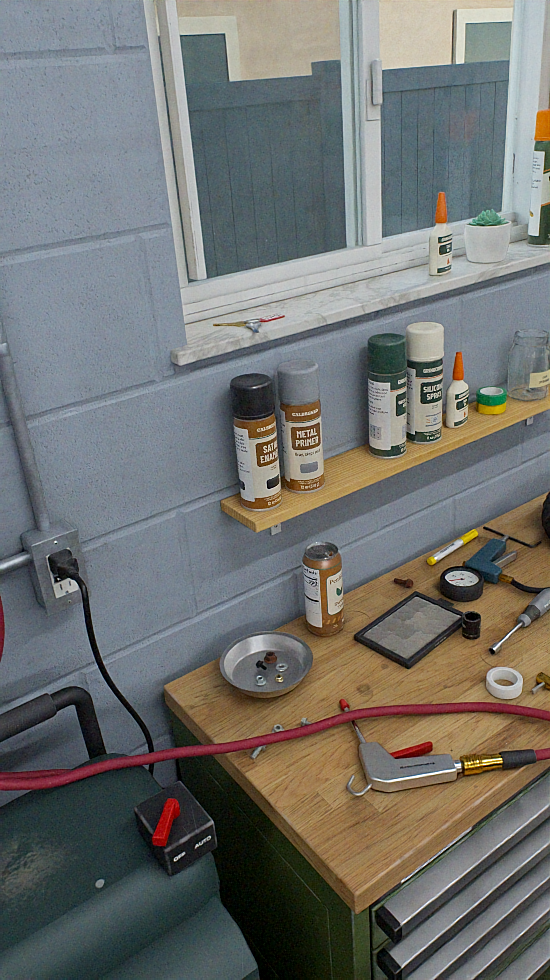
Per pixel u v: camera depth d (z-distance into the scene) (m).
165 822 0.871
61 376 1.016
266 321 1.184
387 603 1.413
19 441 0.993
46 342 0.989
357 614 1.390
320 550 1.298
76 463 1.070
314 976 1.125
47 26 0.870
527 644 1.283
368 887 0.923
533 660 1.247
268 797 1.047
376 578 1.487
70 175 0.938
